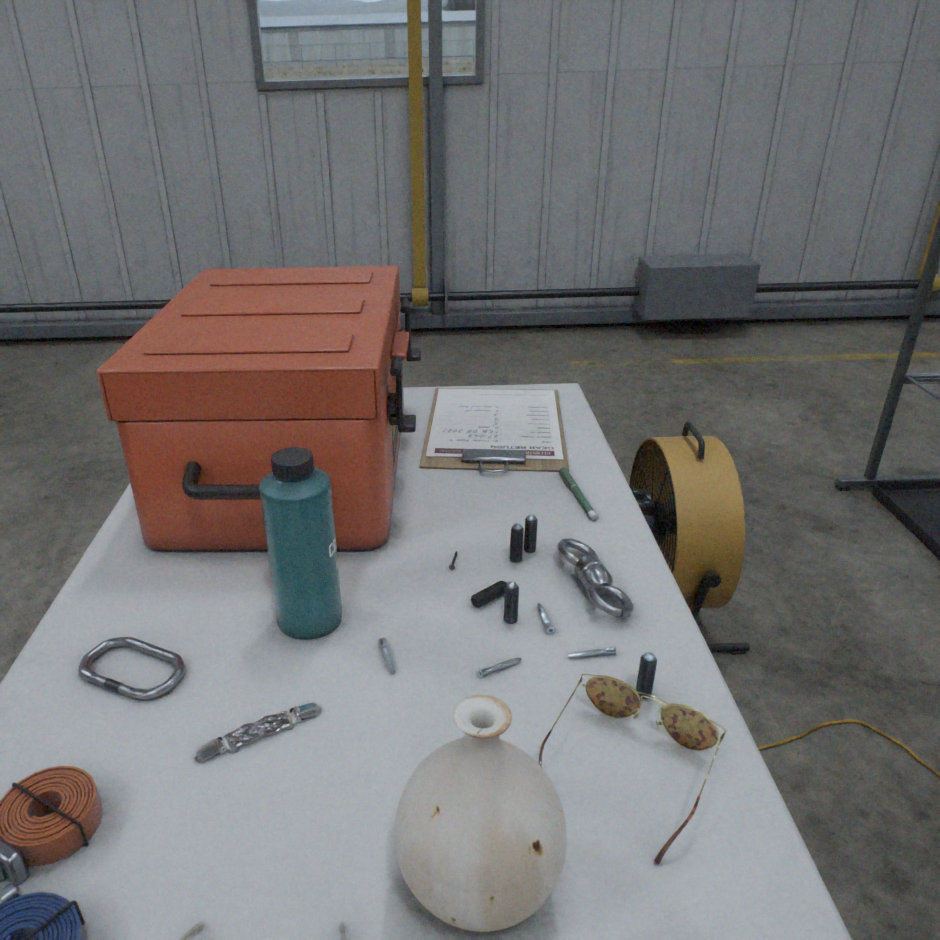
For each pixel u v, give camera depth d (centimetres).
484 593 91.2
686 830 64.9
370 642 86.5
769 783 68.8
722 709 76.5
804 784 179.0
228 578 97.7
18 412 379.3
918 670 209.9
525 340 450.5
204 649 86.2
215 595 94.8
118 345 462.6
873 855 163.1
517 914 53.4
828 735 191.3
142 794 69.6
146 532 101.7
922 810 172.2
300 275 124.4
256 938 58.0
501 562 99.1
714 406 363.0
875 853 163.5
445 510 110.6
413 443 129.5
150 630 89.3
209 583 96.9
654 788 68.7
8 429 362.3
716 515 197.5
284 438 93.9
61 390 402.7
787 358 414.1
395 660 83.9
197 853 64.3
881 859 162.3
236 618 90.8
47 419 371.0
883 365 401.7
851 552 258.2
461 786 53.0
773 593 240.5
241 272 128.7
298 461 78.9
